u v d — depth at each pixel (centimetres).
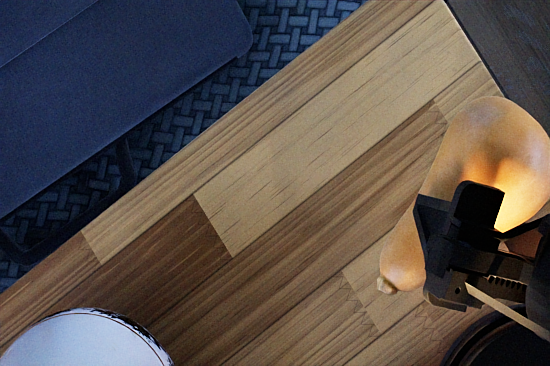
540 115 182.4
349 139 99.1
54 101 123.1
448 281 81.6
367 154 99.1
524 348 93.0
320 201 99.1
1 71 123.3
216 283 99.2
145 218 99.5
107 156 127.9
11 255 125.5
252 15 127.6
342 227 99.0
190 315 99.2
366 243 98.9
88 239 99.6
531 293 82.7
